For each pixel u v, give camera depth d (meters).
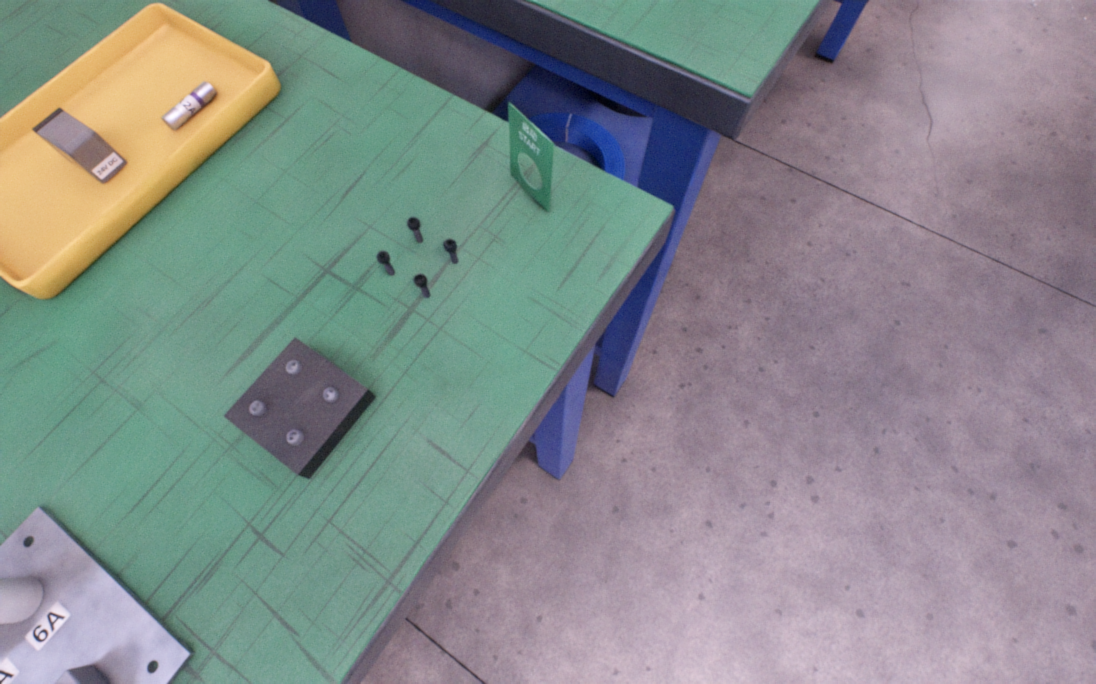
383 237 0.326
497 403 0.284
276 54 0.388
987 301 1.156
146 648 0.243
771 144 1.336
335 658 0.242
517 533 1.017
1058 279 1.169
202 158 0.348
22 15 0.415
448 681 0.931
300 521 0.265
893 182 1.280
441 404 0.285
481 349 0.296
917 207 1.251
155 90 0.375
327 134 0.358
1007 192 1.257
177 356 0.301
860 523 1.000
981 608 0.940
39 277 0.303
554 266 0.313
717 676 0.918
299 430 0.268
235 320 0.308
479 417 0.281
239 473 0.275
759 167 1.311
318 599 0.252
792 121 1.361
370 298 0.310
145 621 0.247
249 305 0.312
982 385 1.088
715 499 1.026
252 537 0.263
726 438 1.069
